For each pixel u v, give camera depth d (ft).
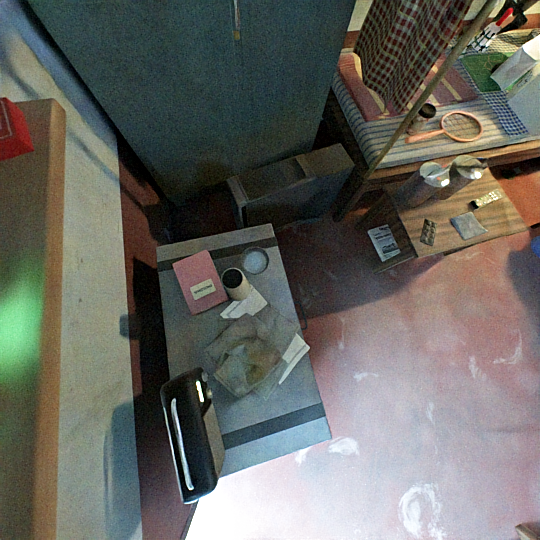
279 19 2.135
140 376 2.249
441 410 3.779
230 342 2.286
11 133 0.739
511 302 4.454
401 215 3.331
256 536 3.147
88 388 1.583
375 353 4.004
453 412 3.780
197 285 2.384
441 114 3.608
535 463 3.617
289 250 4.529
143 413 2.158
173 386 1.729
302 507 3.275
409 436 3.633
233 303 2.435
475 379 3.964
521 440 3.708
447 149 3.427
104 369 1.779
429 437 3.645
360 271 4.475
